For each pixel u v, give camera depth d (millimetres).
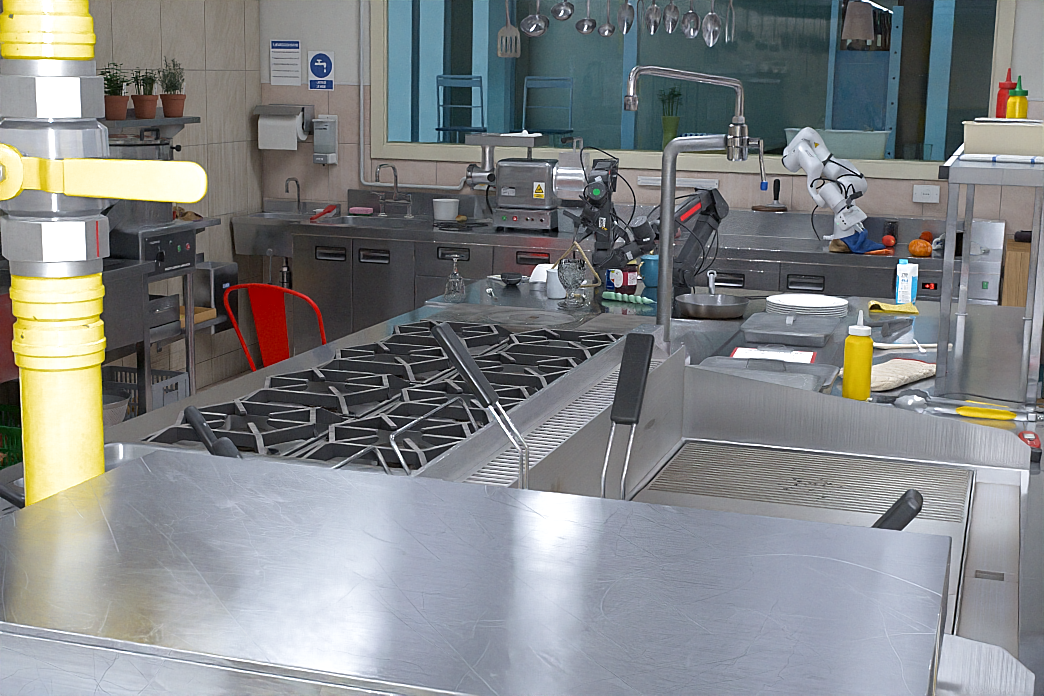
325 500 1070
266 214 8079
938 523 2606
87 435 1353
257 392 3522
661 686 759
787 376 3358
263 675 781
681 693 750
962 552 2457
